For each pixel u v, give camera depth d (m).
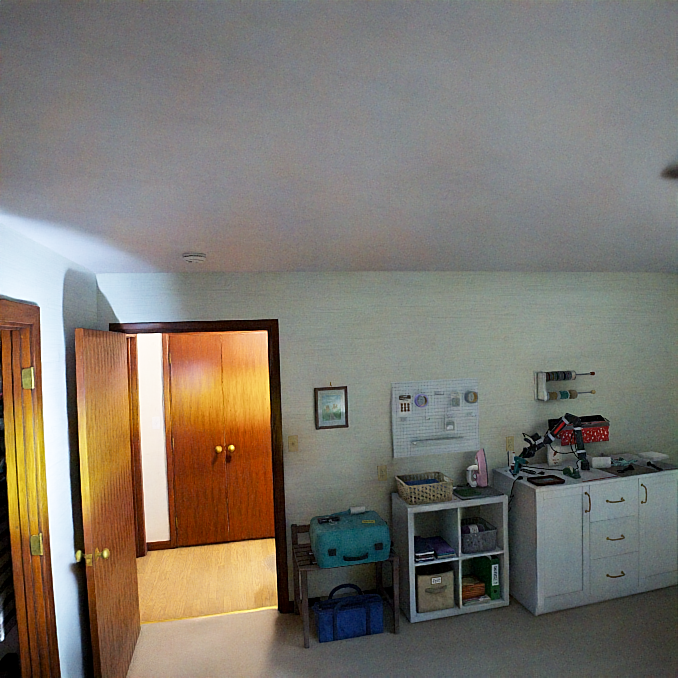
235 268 3.269
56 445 2.391
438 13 0.750
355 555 3.050
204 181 1.511
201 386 4.732
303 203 1.798
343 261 3.143
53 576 2.245
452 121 1.145
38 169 1.333
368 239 2.483
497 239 2.578
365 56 0.866
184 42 0.801
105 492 2.572
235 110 1.055
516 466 3.623
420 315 3.714
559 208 1.968
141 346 4.620
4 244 1.886
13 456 2.088
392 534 3.642
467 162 1.423
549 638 3.011
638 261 3.502
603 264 3.616
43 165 1.306
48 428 2.296
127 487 3.104
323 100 1.026
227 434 4.777
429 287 3.732
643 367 4.145
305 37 0.803
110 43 0.789
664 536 3.496
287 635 3.179
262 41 0.810
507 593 3.434
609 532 3.381
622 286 4.109
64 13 0.705
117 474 2.857
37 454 2.123
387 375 3.651
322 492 3.535
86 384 2.321
